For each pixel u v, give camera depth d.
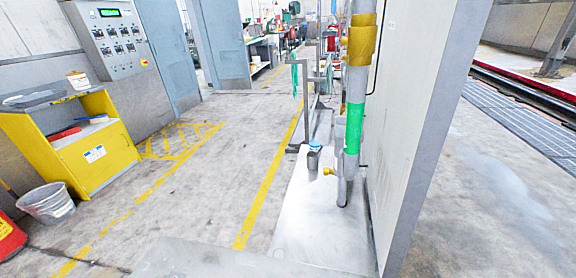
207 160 2.351
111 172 2.103
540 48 5.218
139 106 2.820
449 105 0.322
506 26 6.333
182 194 1.908
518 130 2.444
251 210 1.690
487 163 1.971
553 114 2.623
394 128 0.531
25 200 1.664
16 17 1.719
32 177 1.855
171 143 2.752
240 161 2.288
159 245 0.511
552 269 1.173
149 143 2.795
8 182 1.720
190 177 2.111
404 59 0.476
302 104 3.614
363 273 0.668
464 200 1.624
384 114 0.654
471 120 2.702
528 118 2.652
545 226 1.394
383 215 0.602
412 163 0.395
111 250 1.473
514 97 3.204
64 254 1.472
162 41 3.119
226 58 4.340
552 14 4.961
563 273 1.153
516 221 1.440
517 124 2.551
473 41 0.277
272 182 1.959
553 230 1.366
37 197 1.736
